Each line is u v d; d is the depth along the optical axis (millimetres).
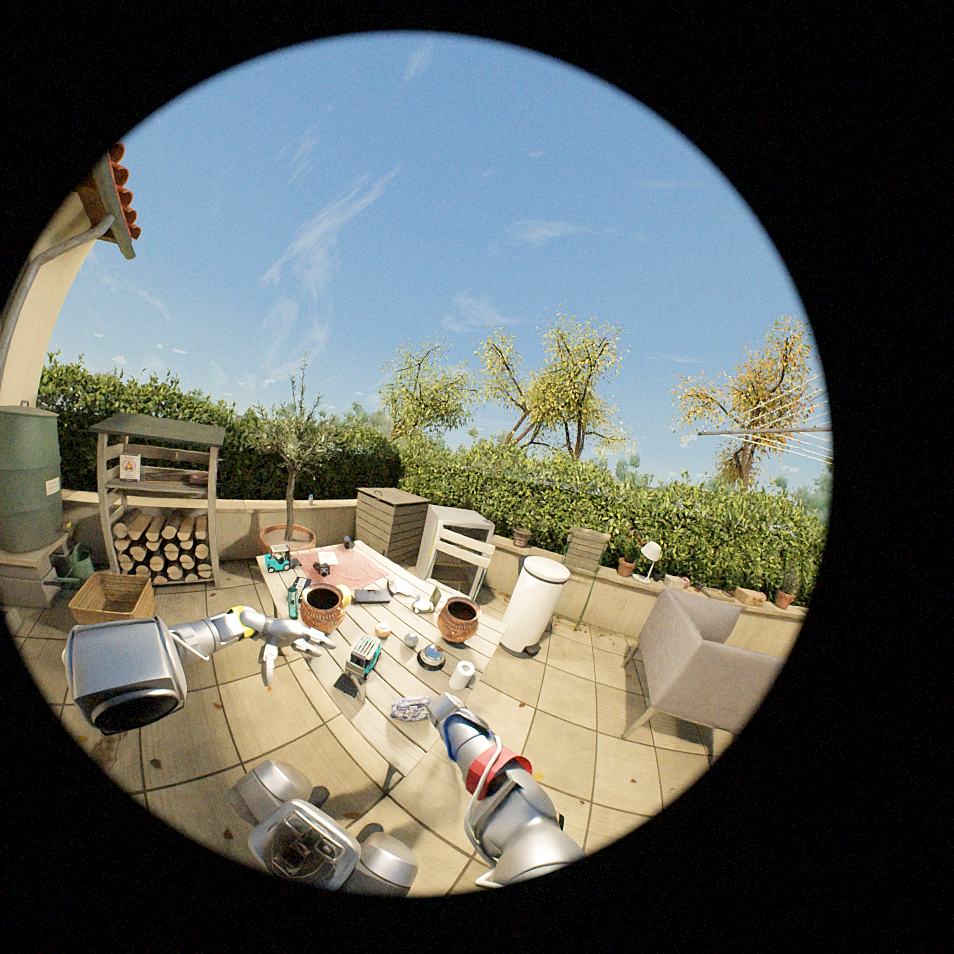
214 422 1503
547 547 1909
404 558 2337
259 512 1609
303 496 2441
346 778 240
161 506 929
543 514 2071
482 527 1480
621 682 496
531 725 456
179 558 908
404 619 578
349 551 991
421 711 246
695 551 796
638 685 407
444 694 205
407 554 2370
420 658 410
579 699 515
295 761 255
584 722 364
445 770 300
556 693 609
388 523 2099
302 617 412
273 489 2053
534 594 1026
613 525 1432
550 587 974
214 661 535
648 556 958
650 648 432
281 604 505
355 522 2482
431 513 1738
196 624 166
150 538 687
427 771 299
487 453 2482
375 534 2218
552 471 2014
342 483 2849
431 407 4204
